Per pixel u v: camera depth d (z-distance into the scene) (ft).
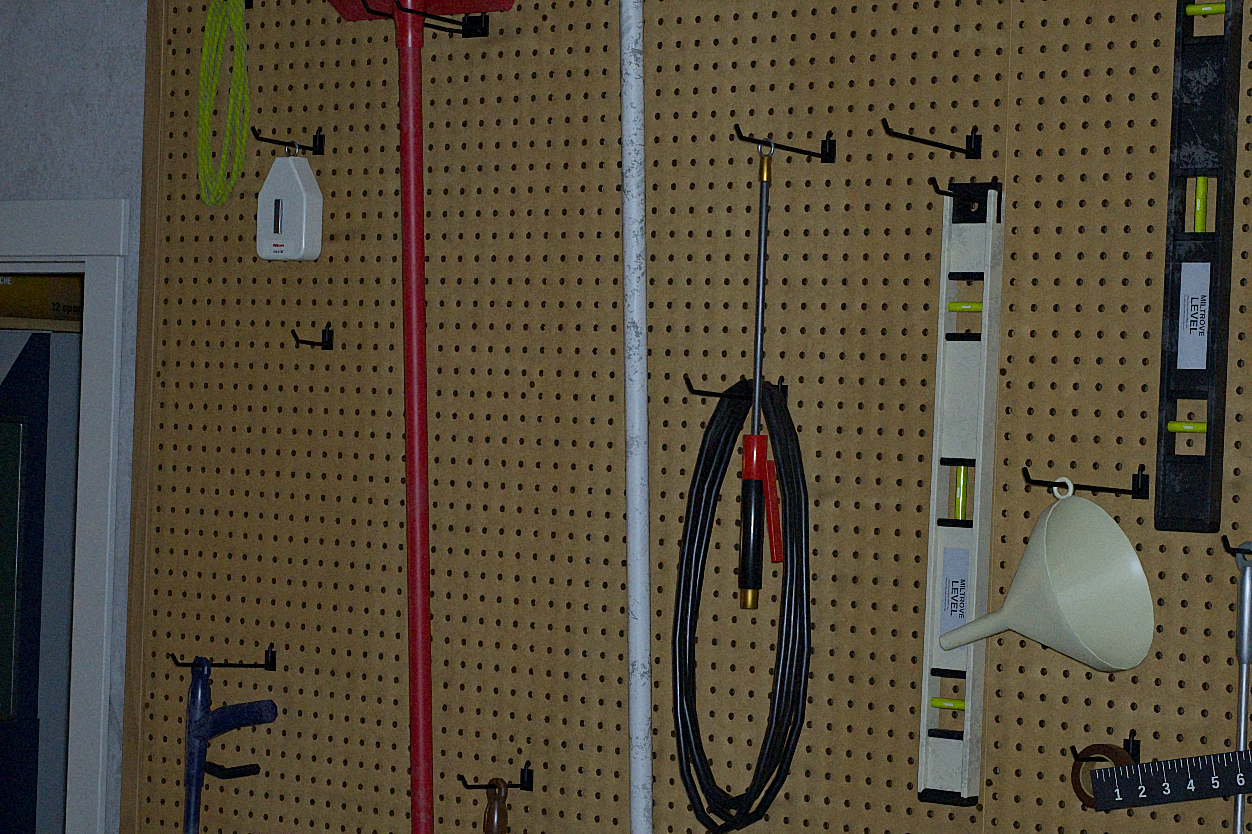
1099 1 10.362
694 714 11.088
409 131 11.746
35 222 13.631
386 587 12.271
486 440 11.977
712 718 11.283
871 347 10.891
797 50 11.108
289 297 12.626
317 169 12.544
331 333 12.469
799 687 10.858
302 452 12.565
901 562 10.797
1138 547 10.251
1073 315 10.399
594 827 11.608
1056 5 10.462
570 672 11.692
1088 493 10.351
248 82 12.792
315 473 12.519
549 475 11.773
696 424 11.352
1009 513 10.536
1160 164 10.210
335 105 12.497
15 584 18.977
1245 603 9.553
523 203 11.877
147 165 13.116
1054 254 10.448
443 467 12.100
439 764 12.084
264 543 12.687
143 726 13.096
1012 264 10.547
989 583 10.579
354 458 12.392
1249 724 9.977
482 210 12.003
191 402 12.961
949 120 10.712
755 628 11.173
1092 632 9.942
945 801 10.443
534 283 11.836
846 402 10.951
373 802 12.292
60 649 19.112
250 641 12.725
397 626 12.232
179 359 13.010
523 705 11.830
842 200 10.977
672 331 11.428
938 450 10.517
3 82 13.858
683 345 11.396
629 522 11.244
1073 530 9.958
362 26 12.407
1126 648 9.883
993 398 10.454
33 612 19.163
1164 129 10.204
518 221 11.890
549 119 11.817
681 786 11.363
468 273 12.040
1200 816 10.078
